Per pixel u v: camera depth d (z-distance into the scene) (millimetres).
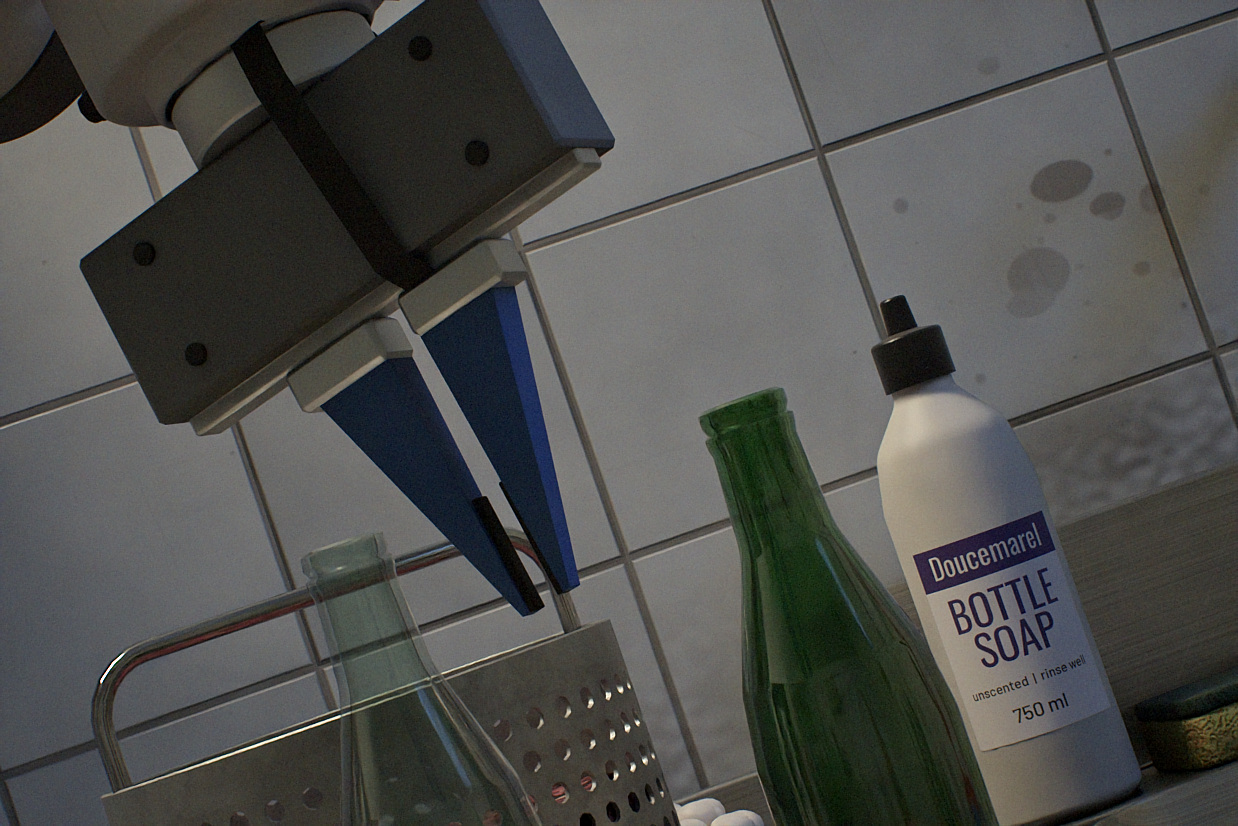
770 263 1419
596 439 1401
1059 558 1326
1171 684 1406
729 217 1418
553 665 1070
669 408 1407
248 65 753
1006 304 1432
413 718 1037
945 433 1317
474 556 764
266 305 770
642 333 1408
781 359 1416
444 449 767
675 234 1414
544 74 744
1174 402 1439
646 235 1412
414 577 1384
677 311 1411
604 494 1399
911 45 1437
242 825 1204
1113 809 1301
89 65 766
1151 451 1435
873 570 1413
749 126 1423
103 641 1363
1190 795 1302
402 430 768
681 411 1407
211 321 778
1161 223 1446
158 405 787
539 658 1065
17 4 842
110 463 1371
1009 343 1431
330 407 776
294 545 1378
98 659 1362
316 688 1374
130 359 790
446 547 1158
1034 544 1316
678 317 1411
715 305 1414
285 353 782
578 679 1078
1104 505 1419
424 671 1381
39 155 1379
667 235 1414
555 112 737
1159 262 1444
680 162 1417
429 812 1034
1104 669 1332
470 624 1386
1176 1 1457
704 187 1418
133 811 1074
